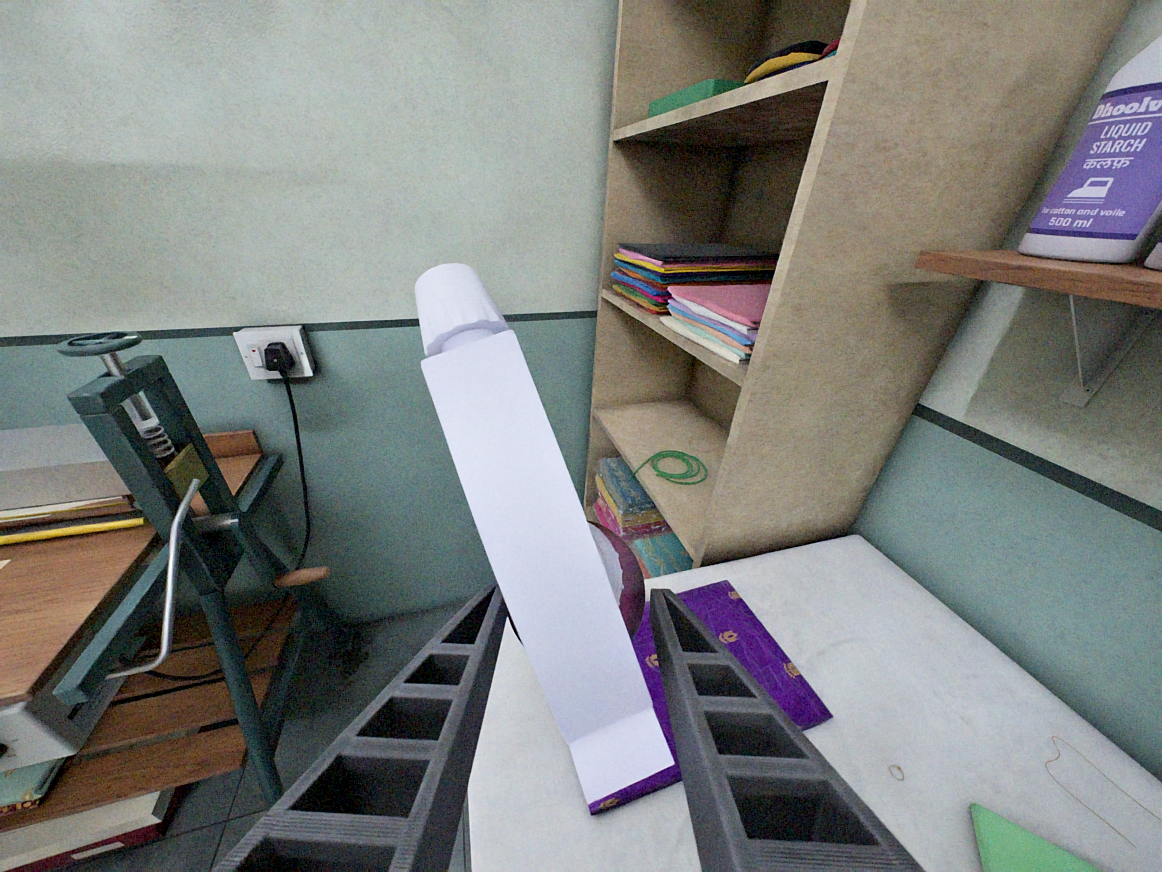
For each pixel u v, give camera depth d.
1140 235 0.342
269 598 1.268
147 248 0.772
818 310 0.484
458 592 1.477
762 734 0.062
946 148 0.421
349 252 0.860
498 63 0.768
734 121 0.593
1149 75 0.316
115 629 0.519
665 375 1.178
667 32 0.776
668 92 0.826
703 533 0.669
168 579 0.585
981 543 0.562
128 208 0.738
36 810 0.727
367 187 0.812
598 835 0.377
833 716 0.463
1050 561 0.496
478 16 0.729
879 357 0.550
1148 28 0.388
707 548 0.672
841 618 0.579
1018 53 0.391
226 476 0.914
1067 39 0.396
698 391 1.182
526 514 0.063
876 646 0.543
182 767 0.785
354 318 0.927
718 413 1.101
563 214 0.930
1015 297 0.501
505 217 0.903
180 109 0.692
